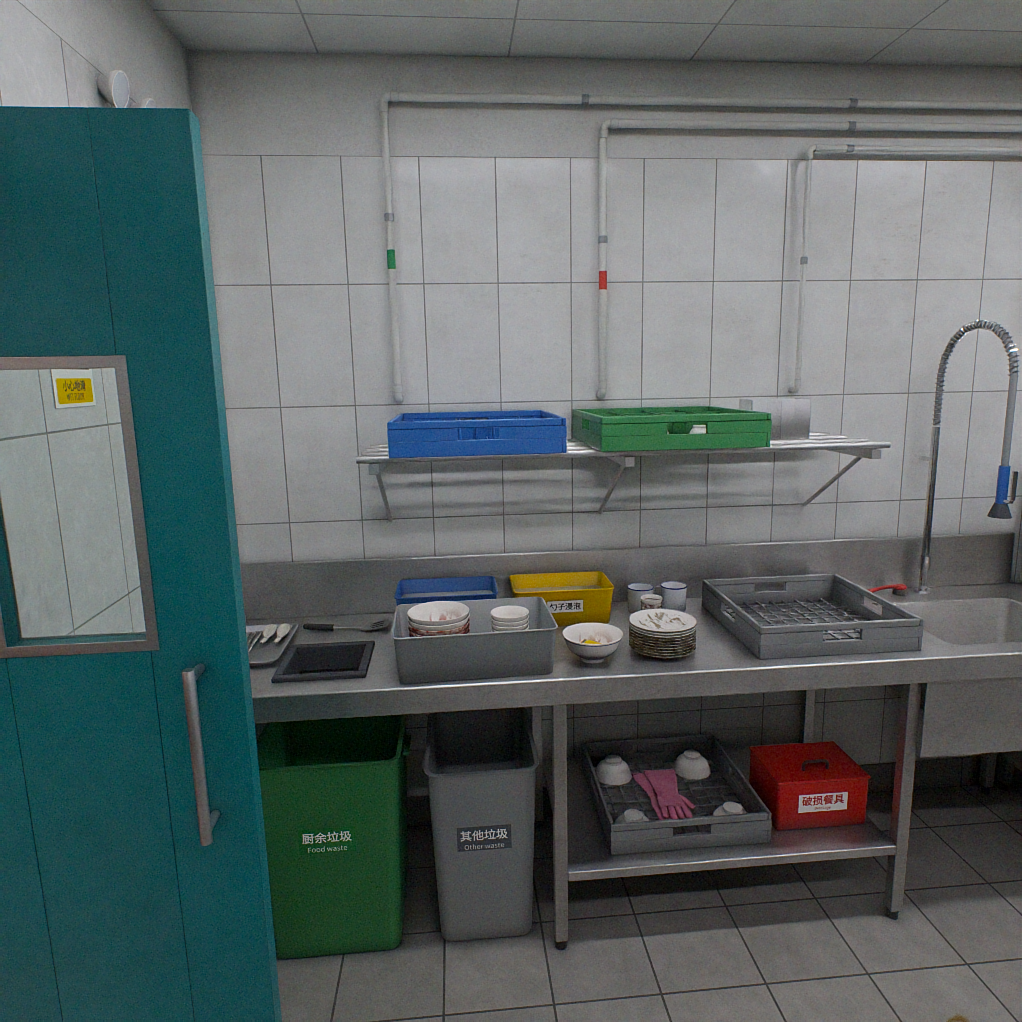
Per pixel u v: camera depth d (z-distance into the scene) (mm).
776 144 2426
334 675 2010
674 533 2637
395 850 2089
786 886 2381
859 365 2590
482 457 2088
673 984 2009
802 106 2363
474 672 1985
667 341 2510
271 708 1872
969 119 2471
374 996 1989
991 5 2031
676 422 2046
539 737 2646
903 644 2125
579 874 2092
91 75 1607
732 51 2292
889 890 2223
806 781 2232
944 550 2729
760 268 2495
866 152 2458
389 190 2281
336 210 2334
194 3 1937
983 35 2214
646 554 2621
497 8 1994
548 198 2388
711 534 2651
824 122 2370
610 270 2449
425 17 2037
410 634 2092
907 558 2721
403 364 2440
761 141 2420
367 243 2360
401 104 2296
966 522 2739
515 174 2365
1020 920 2216
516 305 2440
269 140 2278
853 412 2619
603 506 2514
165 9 1965
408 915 2285
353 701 1890
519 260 2415
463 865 2119
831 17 2082
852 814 2271
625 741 2634
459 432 2107
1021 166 2517
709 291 2492
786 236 2484
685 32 2157
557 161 2370
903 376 2613
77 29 1552
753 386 2567
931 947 2120
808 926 2209
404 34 2135
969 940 2143
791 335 2547
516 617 2087
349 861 2071
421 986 2019
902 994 1963
